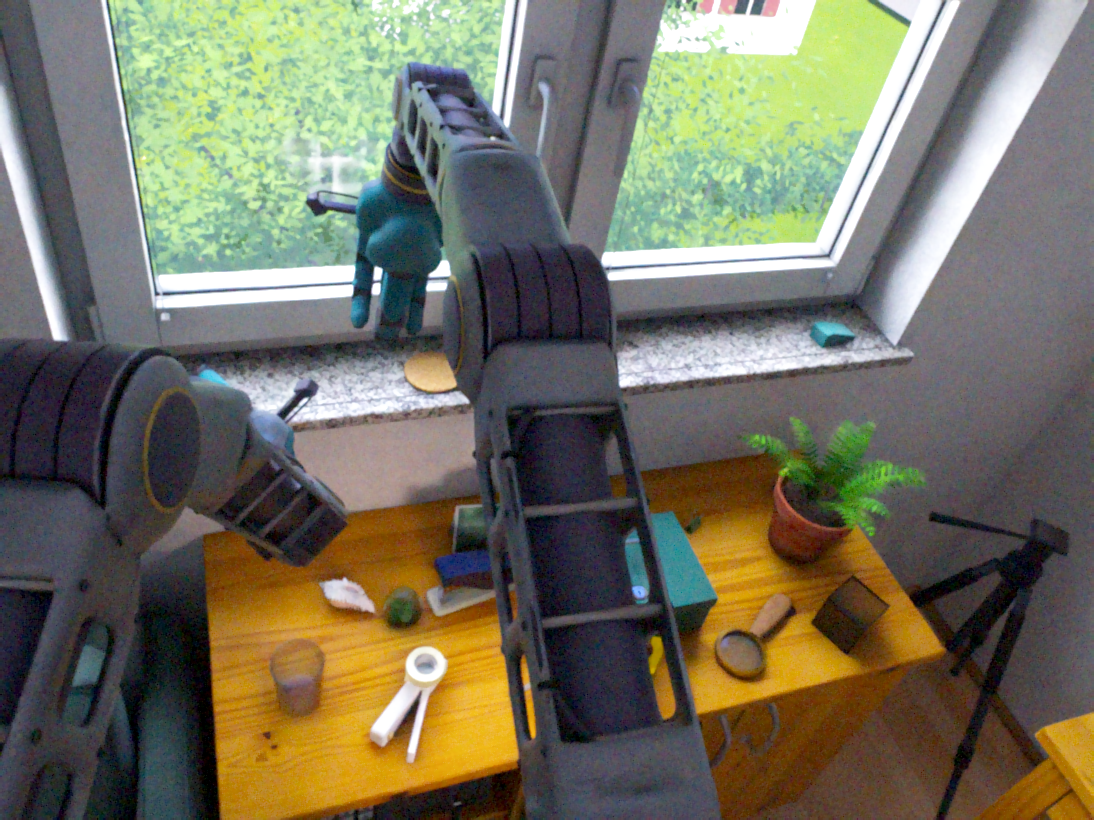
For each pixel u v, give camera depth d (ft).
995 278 5.348
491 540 1.852
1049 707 7.027
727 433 5.586
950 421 6.363
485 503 1.905
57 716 1.299
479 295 1.866
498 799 5.019
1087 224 5.265
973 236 5.008
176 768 4.240
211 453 1.861
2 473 1.398
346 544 4.787
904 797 6.824
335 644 4.343
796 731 5.306
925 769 7.027
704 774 1.526
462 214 2.114
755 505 5.497
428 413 4.454
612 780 1.481
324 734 4.007
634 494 1.794
